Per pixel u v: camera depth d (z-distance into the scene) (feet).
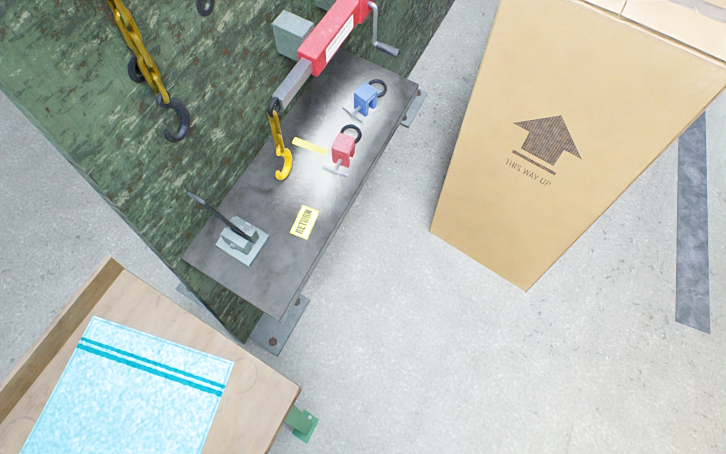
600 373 6.279
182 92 3.068
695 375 6.296
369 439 5.836
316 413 5.962
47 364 3.321
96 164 2.647
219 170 3.889
